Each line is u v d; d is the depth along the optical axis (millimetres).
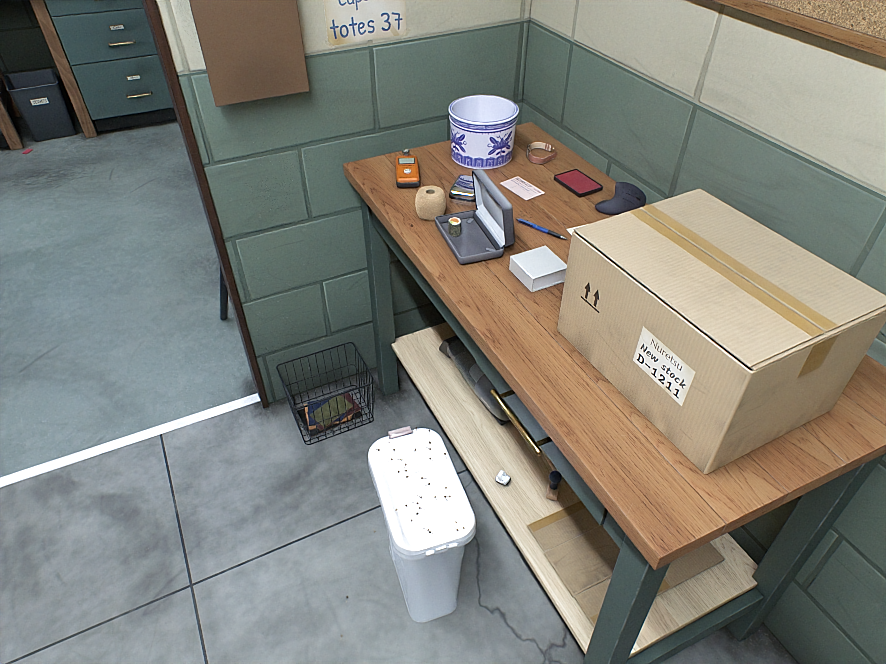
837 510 1266
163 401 2246
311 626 1663
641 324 993
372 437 2122
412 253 1431
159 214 3169
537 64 1827
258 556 1808
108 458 2065
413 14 1643
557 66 1747
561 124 1808
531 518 1625
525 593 1726
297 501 1941
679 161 1448
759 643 1635
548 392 1103
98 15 3465
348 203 1888
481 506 1925
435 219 1481
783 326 884
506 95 1910
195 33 1451
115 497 1956
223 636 1647
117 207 3216
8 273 2804
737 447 969
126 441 2114
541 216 1531
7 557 1816
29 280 2767
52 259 2883
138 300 2666
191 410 2214
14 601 1723
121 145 3727
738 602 1486
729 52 1251
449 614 1684
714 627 1460
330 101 1680
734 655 1613
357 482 1990
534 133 1871
